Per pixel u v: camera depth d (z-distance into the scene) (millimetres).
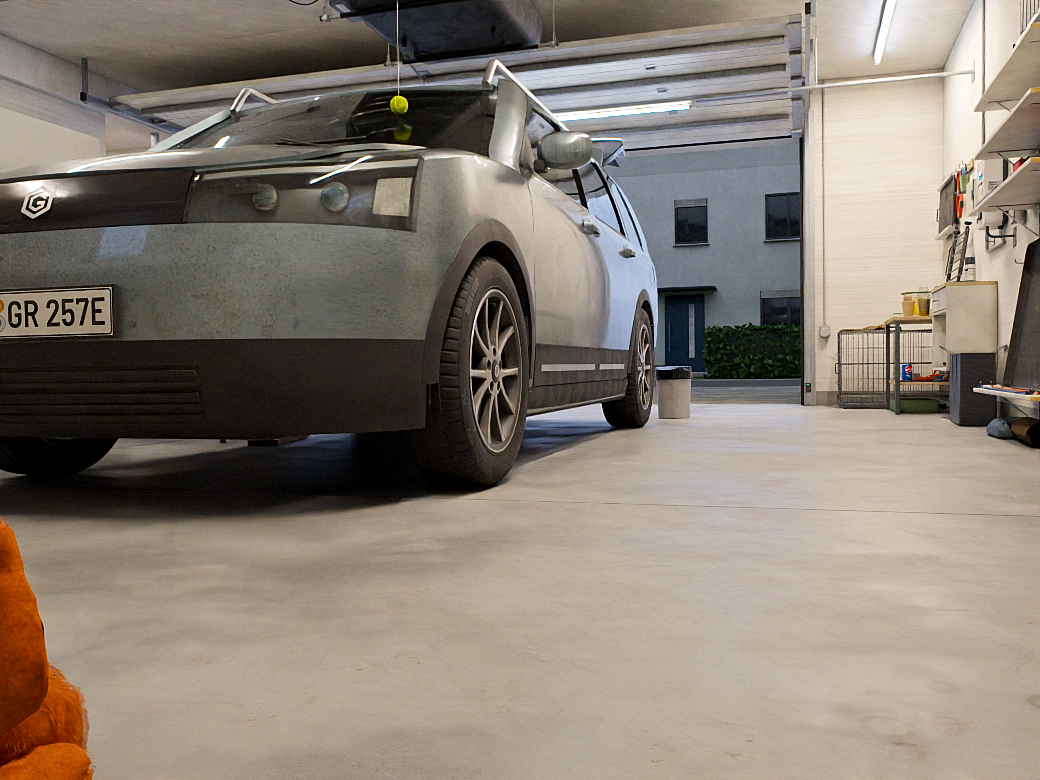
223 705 995
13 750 735
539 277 3213
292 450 4142
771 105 7319
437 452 2566
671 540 1893
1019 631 1224
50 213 2227
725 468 3183
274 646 1205
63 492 2794
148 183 2183
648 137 7910
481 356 2729
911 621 1278
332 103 3729
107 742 900
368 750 872
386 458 3710
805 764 828
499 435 2844
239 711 977
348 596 1464
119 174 2219
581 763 837
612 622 1295
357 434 5099
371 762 845
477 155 2667
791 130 7642
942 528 1984
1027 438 3777
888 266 7583
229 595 1482
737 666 1099
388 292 2266
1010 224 4750
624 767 827
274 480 3023
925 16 6299
